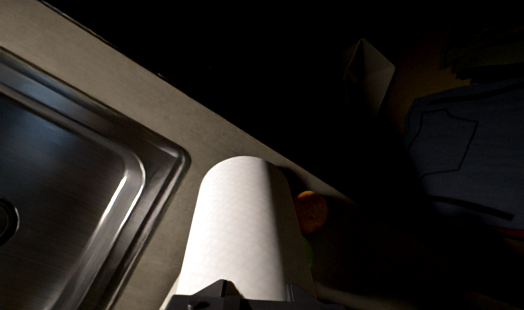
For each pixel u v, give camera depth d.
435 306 0.674
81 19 1.154
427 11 1.597
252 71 1.460
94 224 0.533
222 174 0.357
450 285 0.721
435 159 0.998
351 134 1.619
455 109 1.024
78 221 0.522
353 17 1.704
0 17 0.350
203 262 0.241
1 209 0.477
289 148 1.563
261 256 0.235
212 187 0.343
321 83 1.604
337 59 1.566
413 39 1.578
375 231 0.611
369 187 1.328
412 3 1.268
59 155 0.506
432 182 0.963
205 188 0.358
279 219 0.289
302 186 0.533
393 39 1.727
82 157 0.521
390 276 0.634
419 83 1.386
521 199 0.746
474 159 0.887
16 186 0.484
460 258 0.893
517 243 0.801
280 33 1.515
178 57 1.312
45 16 0.367
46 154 0.499
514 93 0.889
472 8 1.111
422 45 1.497
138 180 0.453
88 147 0.524
